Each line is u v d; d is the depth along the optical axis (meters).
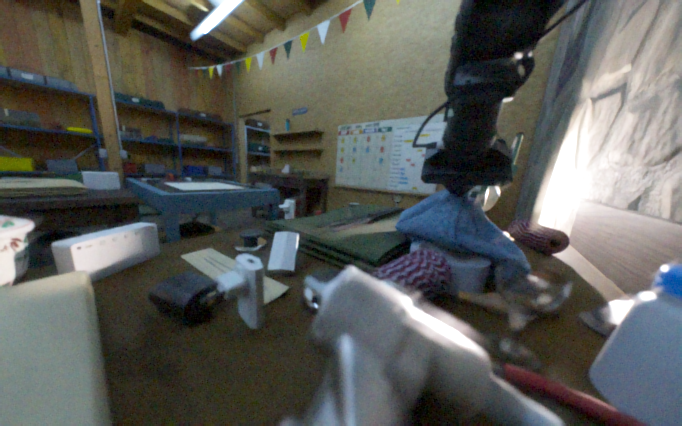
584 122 0.711
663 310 0.136
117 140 2.034
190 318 0.197
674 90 0.336
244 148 5.479
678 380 0.128
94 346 0.145
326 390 0.105
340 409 0.088
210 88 5.184
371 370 0.100
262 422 0.130
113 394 0.141
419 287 0.213
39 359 0.119
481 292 0.284
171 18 3.889
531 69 0.222
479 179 0.281
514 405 0.106
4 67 2.907
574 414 0.144
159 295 0.205
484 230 0.350
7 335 0.134
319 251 0.382
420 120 2.520
